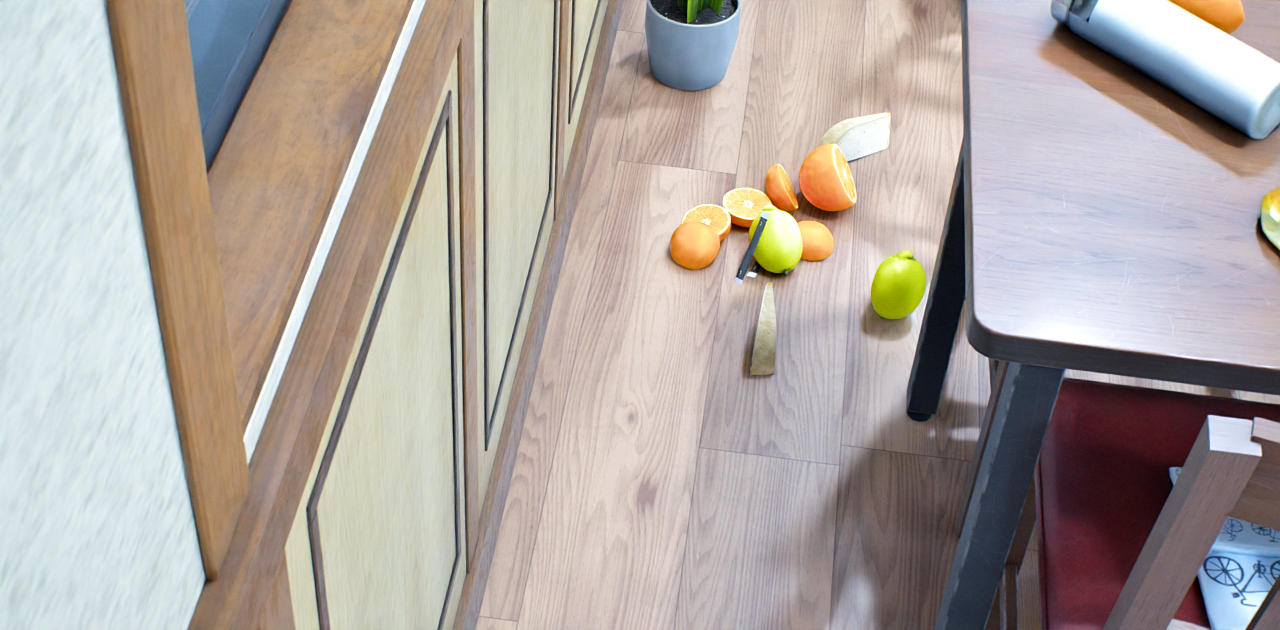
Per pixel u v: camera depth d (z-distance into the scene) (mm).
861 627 2123
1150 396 1781
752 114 2839
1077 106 1635
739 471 2293
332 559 1286
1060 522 1656
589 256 2575
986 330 1415
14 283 663
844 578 2175
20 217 660
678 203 2671
